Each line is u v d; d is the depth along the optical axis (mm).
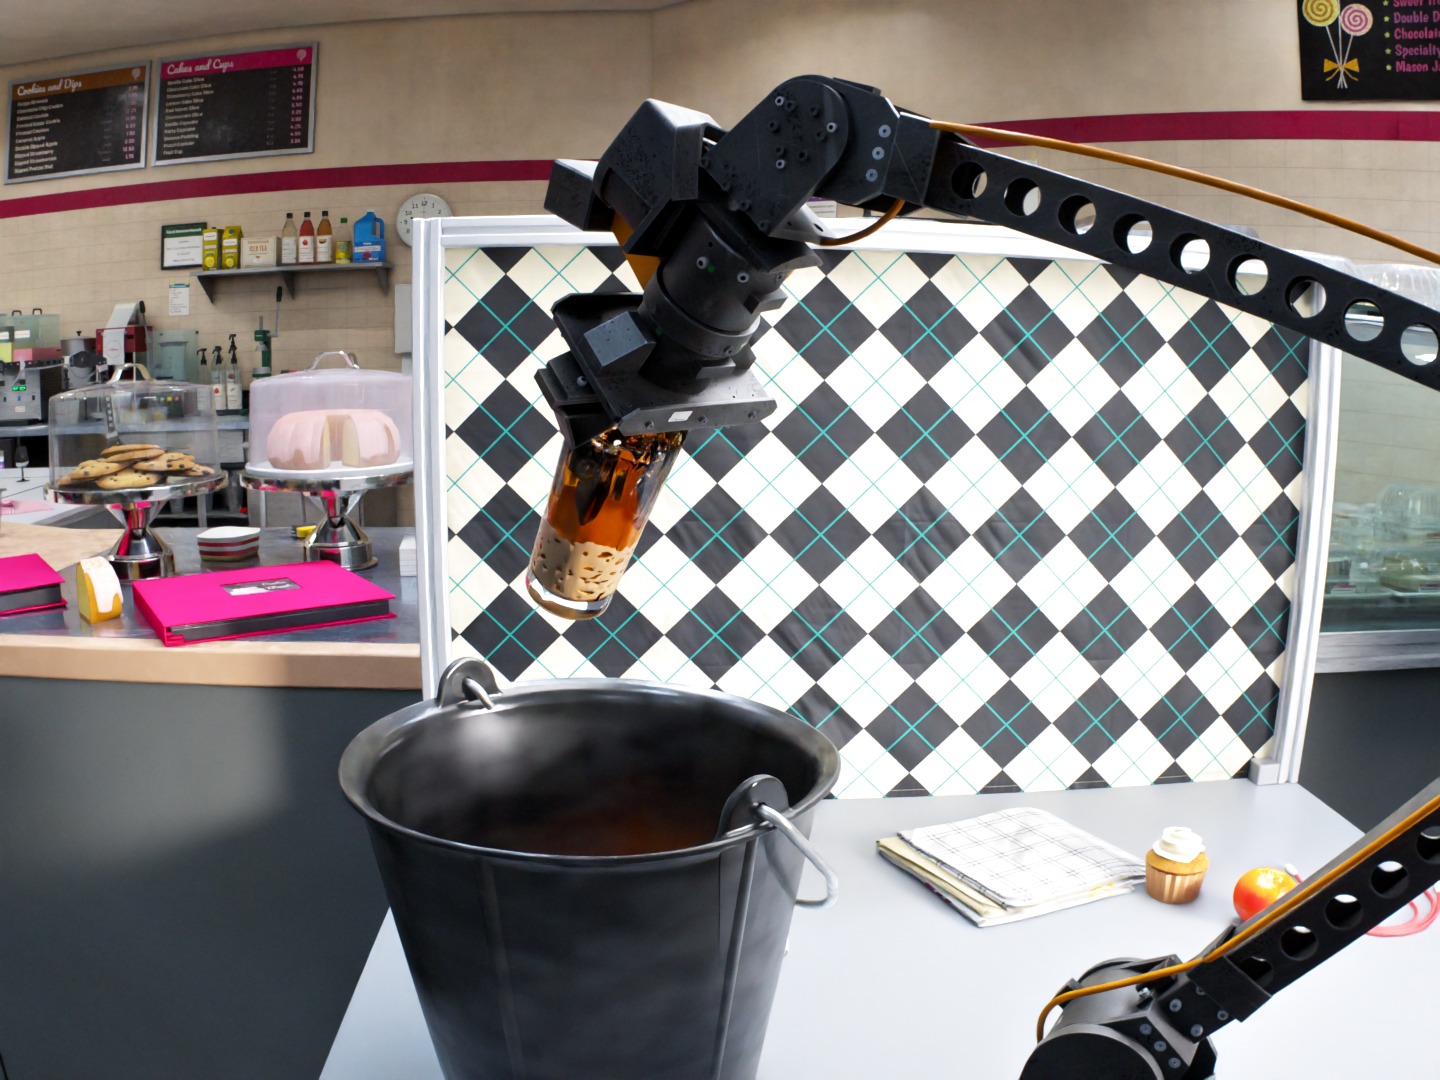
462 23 5660
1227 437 1256
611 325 615
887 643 1276
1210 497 1268
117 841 1457
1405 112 3399
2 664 1397
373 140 5754
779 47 5197
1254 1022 817
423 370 1169
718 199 574
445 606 1211
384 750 736
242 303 5876
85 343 5623
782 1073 790
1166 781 1331
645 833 853
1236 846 1147
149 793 1445
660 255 625
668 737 847
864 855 1160
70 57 5535
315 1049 1530
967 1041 825
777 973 703
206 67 5601
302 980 1507
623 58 5743
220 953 1495
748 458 1229
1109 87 4158
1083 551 1271
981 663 1287
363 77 5685
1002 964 938
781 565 1253
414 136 5763
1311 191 3697
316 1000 1514
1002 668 1290
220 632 1459
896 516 1250
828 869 628
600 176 606
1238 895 970
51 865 1460
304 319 5913
